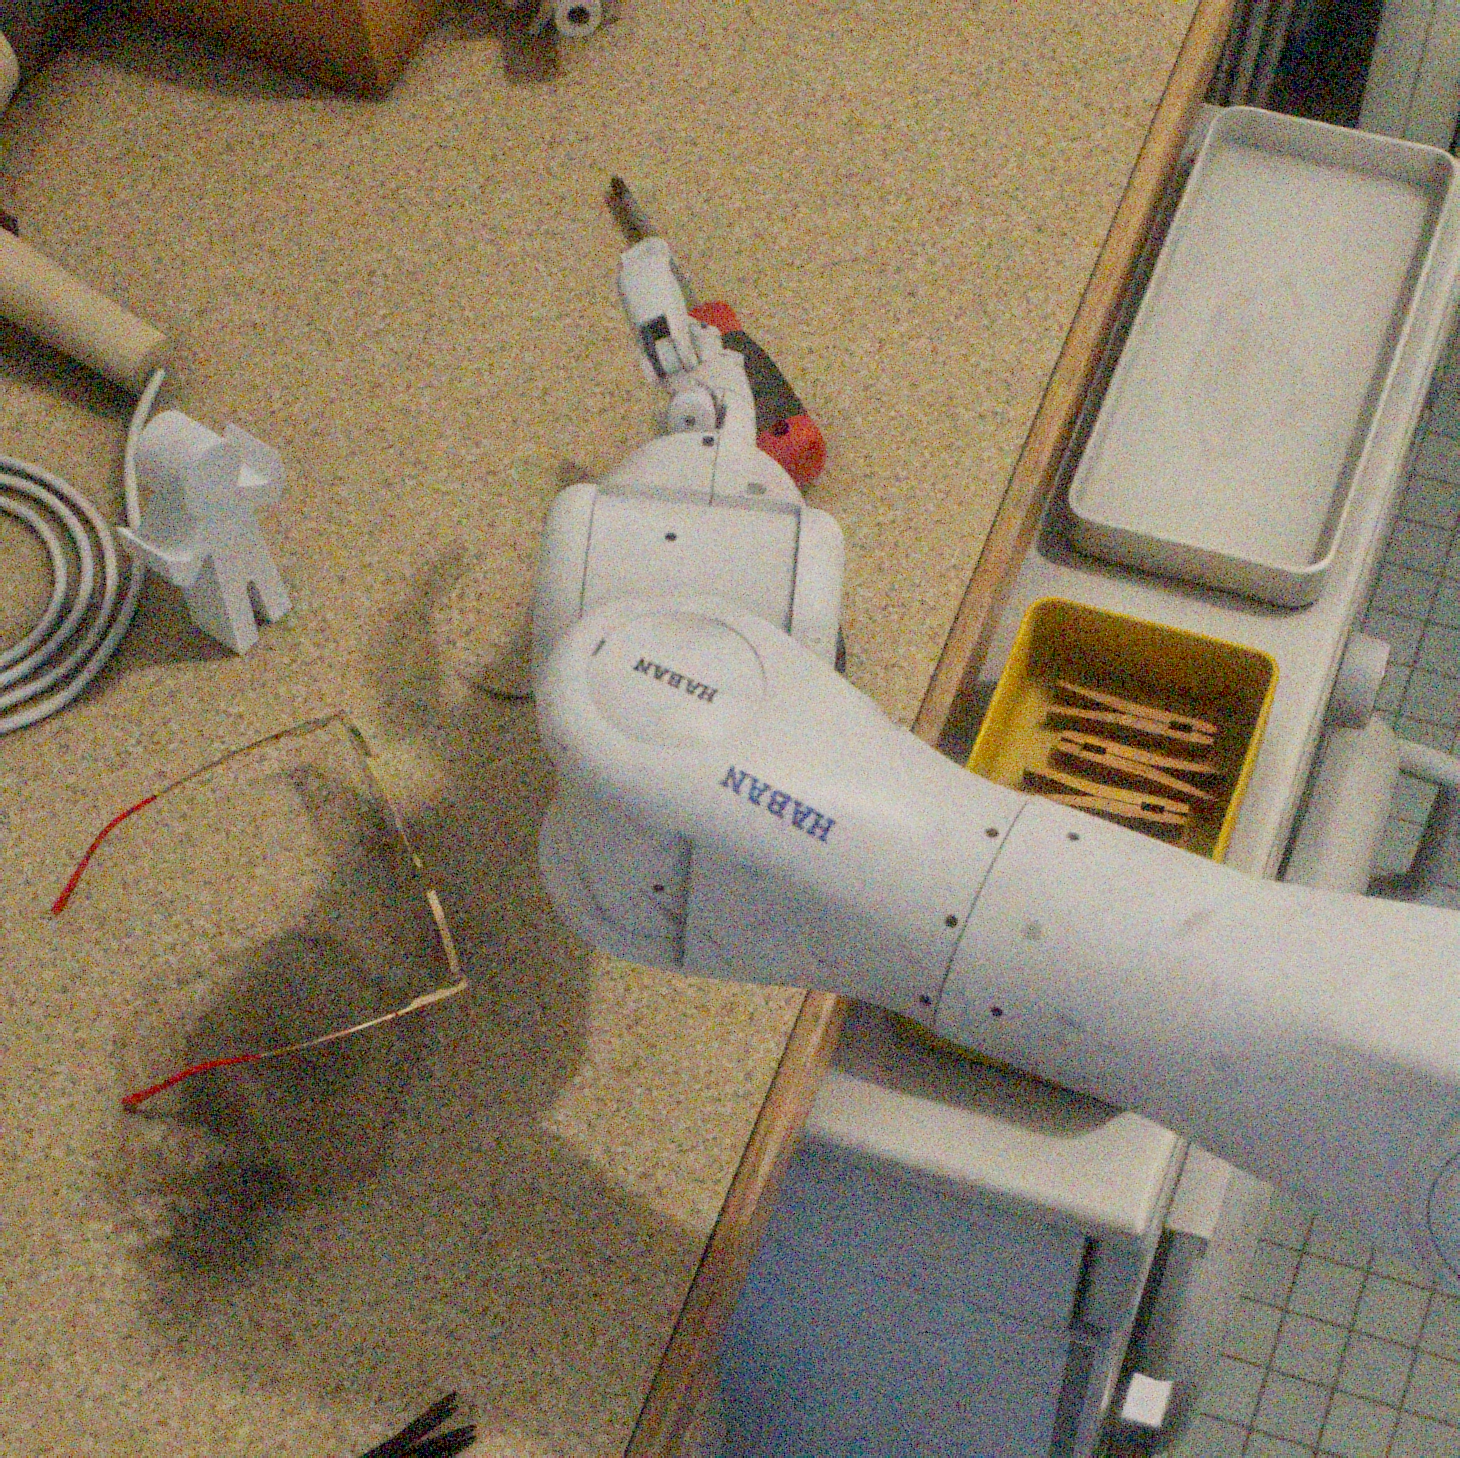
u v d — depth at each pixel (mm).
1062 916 747
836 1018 1011
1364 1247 1919
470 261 1159
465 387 1129
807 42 1206
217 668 1074
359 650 1074
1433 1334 1889
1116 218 1154
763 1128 975
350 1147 979
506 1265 956
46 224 1180
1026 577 1136
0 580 1097
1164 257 1172
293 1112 987
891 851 755
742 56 1204
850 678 1057
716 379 937
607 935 818
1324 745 1593
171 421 987
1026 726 1100
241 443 1025
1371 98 2136
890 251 1151
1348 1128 734
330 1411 936
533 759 1048
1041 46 1198
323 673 1070
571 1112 981
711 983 1002
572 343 1137
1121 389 1164
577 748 753
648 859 784
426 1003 970
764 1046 989
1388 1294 1903
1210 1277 1302
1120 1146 1020
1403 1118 724
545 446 1114
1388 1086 722
